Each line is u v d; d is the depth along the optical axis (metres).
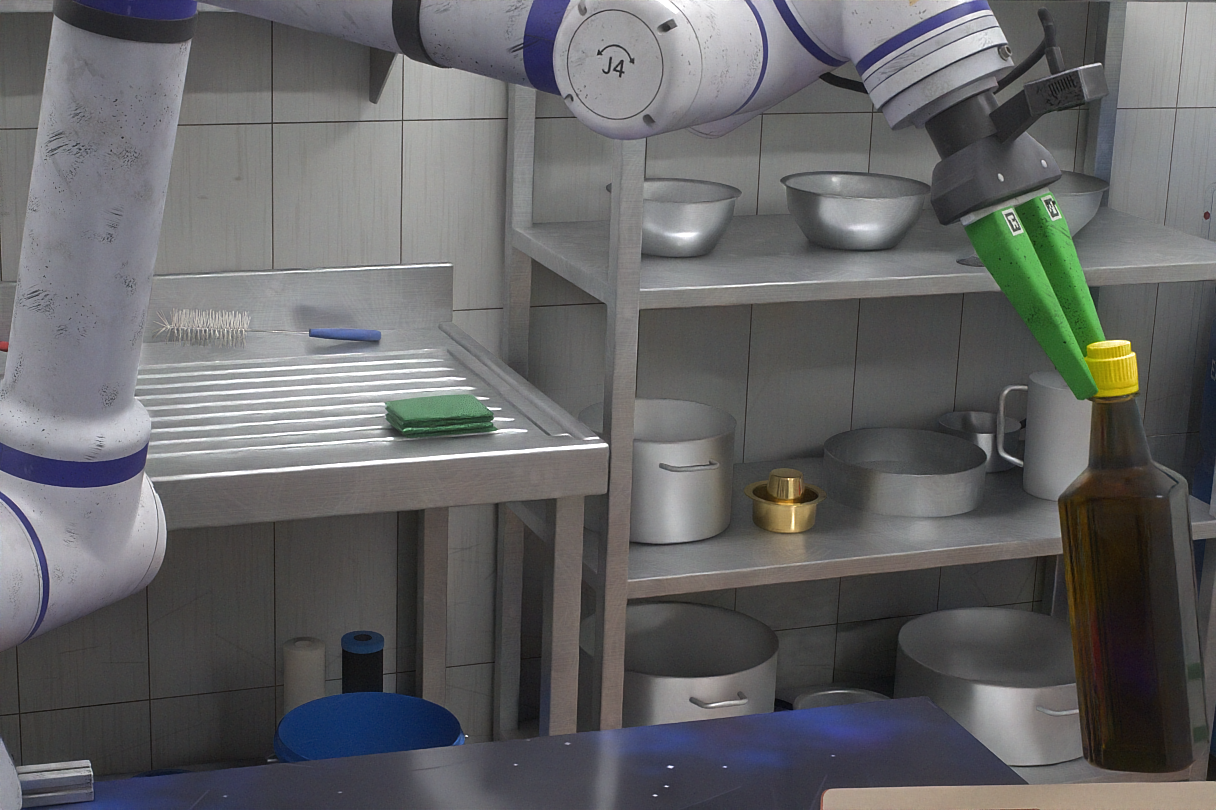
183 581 3.345
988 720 3.474
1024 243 1.445
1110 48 3.625
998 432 3.513
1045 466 3.465
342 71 3.221
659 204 3.097
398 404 2.829
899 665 3.612
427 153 3.303
